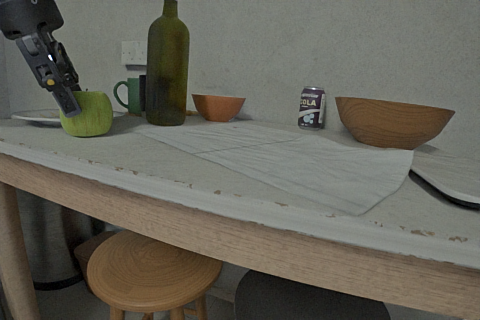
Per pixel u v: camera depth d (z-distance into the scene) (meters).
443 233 0.152
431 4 0.580
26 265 0.451
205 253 0.253
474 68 0.578
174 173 0.225
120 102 0.621
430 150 0.524
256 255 0.234
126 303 0.410
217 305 0.942
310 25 0.686
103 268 0.482
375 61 0.653
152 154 0.281
